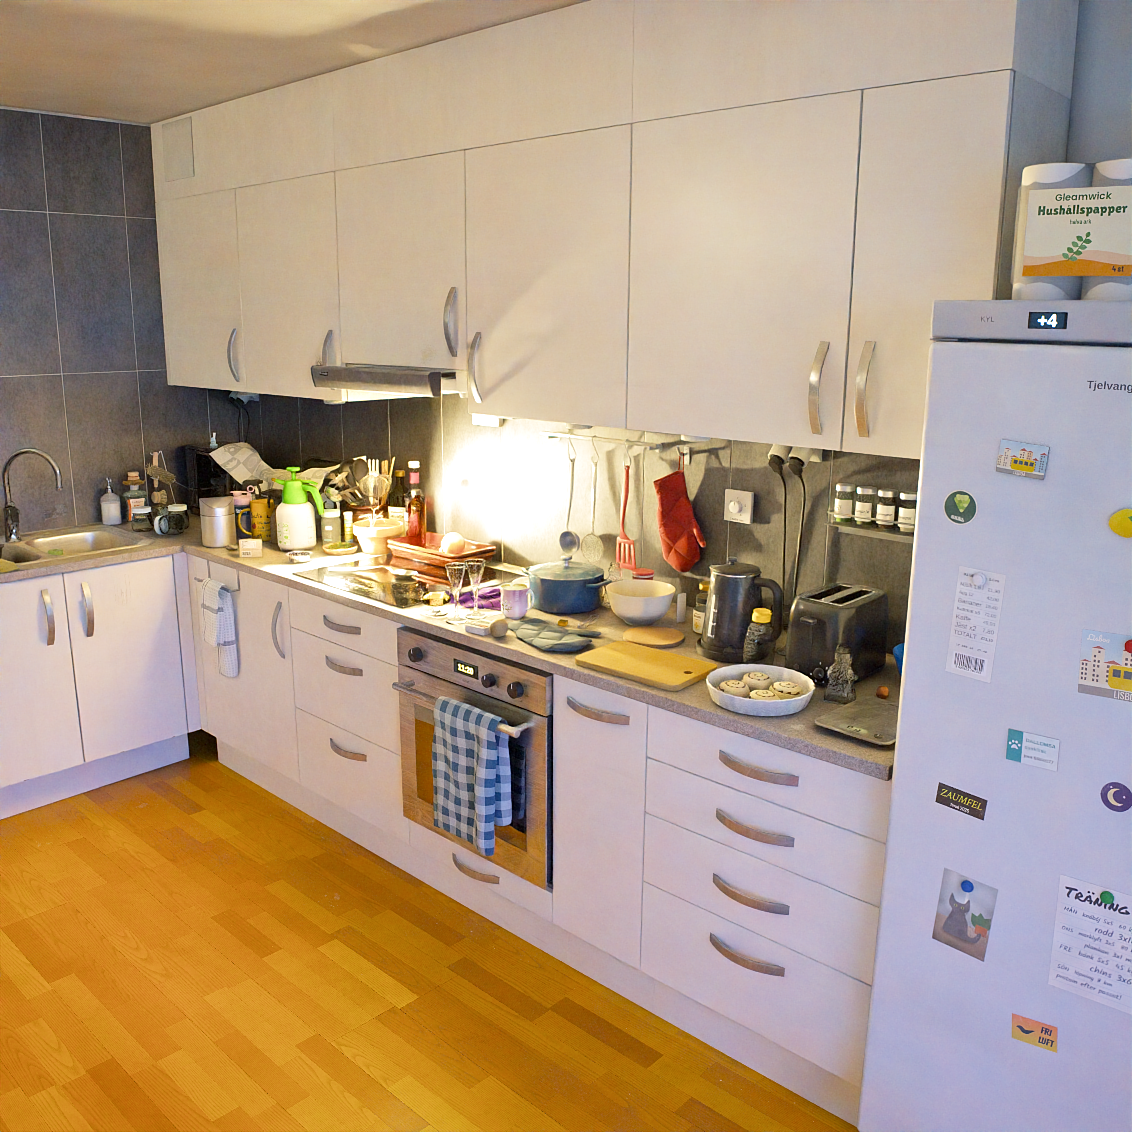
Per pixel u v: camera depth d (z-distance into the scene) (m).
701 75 2.268
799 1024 2.191
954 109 1.905
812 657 2.328
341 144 3.187
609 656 2.492
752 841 2.198
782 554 2.726
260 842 3.425
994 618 1.706
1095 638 1.598
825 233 2.129
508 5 2.489
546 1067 2.395
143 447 4.211
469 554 3.373
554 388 2.733
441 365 3.030
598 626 2.790
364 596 3.062
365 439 3.912
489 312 2.855
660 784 2.354
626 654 2.508
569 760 2.550
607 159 2.485
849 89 2.041
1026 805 1.720
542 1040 2.487
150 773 3.932
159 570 3.727
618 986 2.658
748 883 2.225
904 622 2.517
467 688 2.772
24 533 3.915
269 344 3.651
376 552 3.603
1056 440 1.591
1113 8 1.984
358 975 2.730
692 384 2.426
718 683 2.318
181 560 3.784
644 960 2.487
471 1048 2.456
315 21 2.621
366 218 3.158
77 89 3.366
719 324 2.346
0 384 3.763
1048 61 1.943
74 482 4.026
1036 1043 1.773
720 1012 2.344
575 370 2.672
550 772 2.618
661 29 2.318
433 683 2.844
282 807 3.675
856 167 2.058
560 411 2.732
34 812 3.600
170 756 4.003
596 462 3.066
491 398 2.907
